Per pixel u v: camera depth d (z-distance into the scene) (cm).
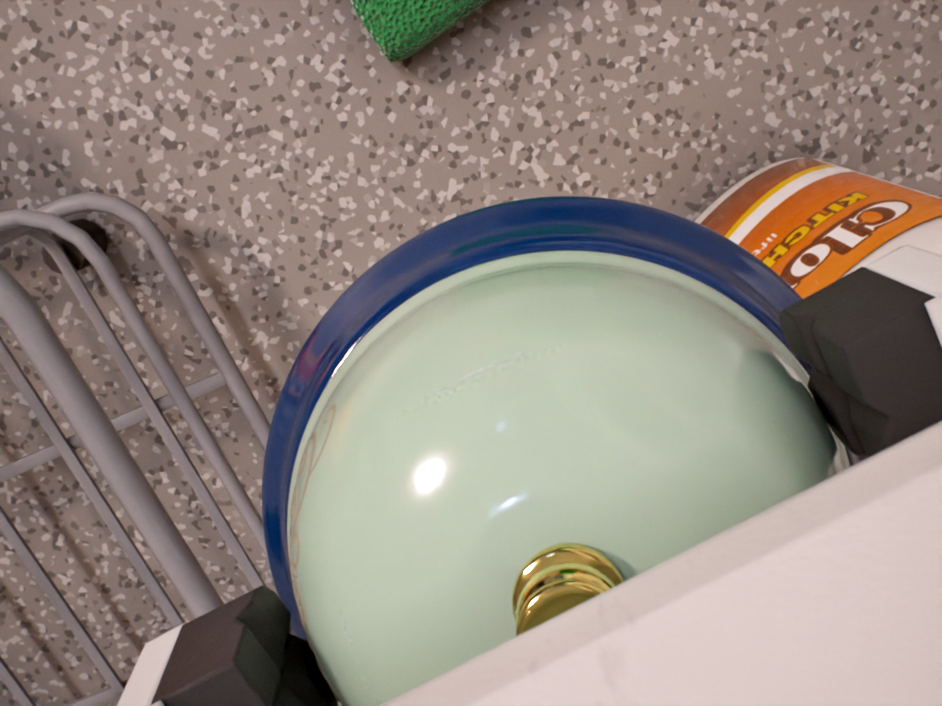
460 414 9.0
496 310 9.7
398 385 9.5
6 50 27.0
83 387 17.6
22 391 27.9
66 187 28.3
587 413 8.8
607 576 8.4
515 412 8.9
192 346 30.1
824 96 28.6
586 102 28.3
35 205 28.4
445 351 9.5
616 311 9.5
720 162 29.1
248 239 29.1
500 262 11.0
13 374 27.7
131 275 29.3
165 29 27.0
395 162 28.6
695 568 5.3
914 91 28.6
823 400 10.2
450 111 28.2
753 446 9.0
